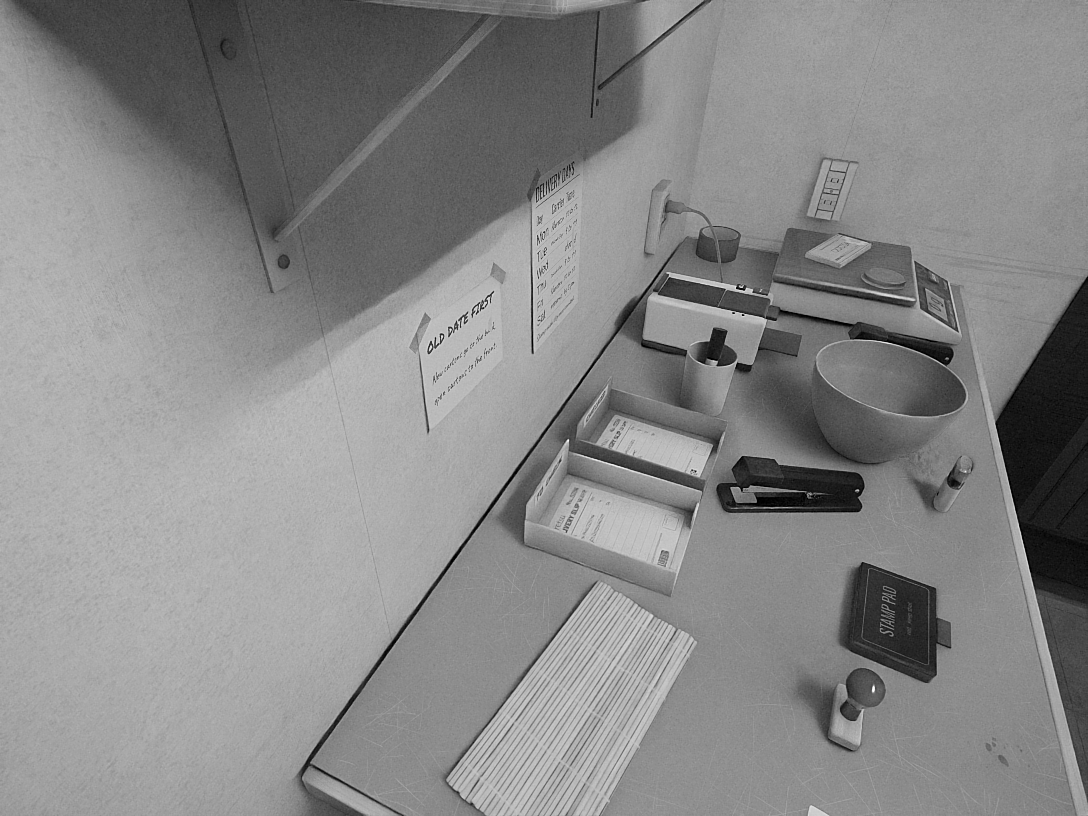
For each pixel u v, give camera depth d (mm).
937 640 611
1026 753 546
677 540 716
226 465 360
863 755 538
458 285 552
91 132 249
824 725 557
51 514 276
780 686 585
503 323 665
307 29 331
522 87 563
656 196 1104
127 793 362
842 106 1242
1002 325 1344
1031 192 1198
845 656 612
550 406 900
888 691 585
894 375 880
